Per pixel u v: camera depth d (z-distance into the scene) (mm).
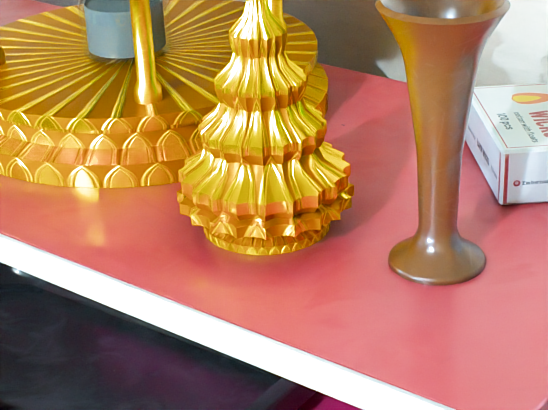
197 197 399
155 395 573
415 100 365
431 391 331
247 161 392
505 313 365
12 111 458
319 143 403
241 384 578
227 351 370
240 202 390
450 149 370
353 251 404
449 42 345
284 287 384
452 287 380
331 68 563
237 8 564
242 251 405
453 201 381
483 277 385
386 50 585
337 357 348
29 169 461
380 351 350
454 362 343
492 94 468
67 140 458
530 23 531
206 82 477
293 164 396
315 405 563
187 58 504
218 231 397
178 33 534
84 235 422
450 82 356
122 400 570
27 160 459
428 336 356
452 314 366
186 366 594
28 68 500
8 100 468
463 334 356
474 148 464
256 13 385
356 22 590
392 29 354
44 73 494
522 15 532
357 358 347
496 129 437
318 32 607
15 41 533
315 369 348
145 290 386
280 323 365
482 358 344
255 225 393
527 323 360
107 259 405
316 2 600
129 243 415
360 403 342
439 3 370
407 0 368
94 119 448
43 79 488
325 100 511
